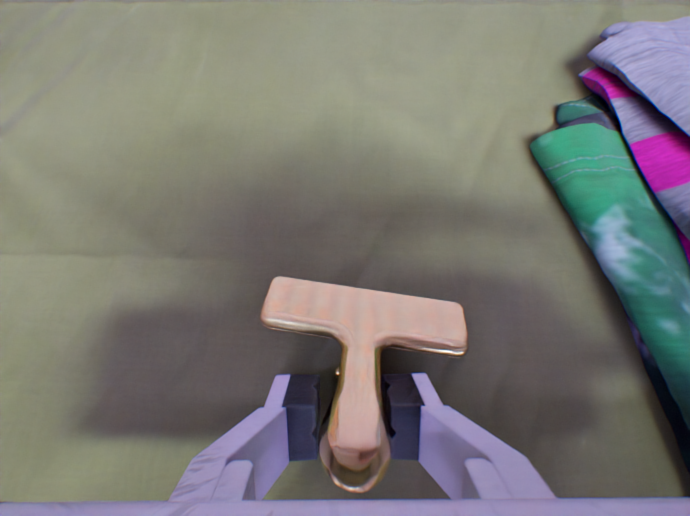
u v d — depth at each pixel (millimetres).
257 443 66
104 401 99
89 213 121
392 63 144
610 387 99
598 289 109
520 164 126
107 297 110
